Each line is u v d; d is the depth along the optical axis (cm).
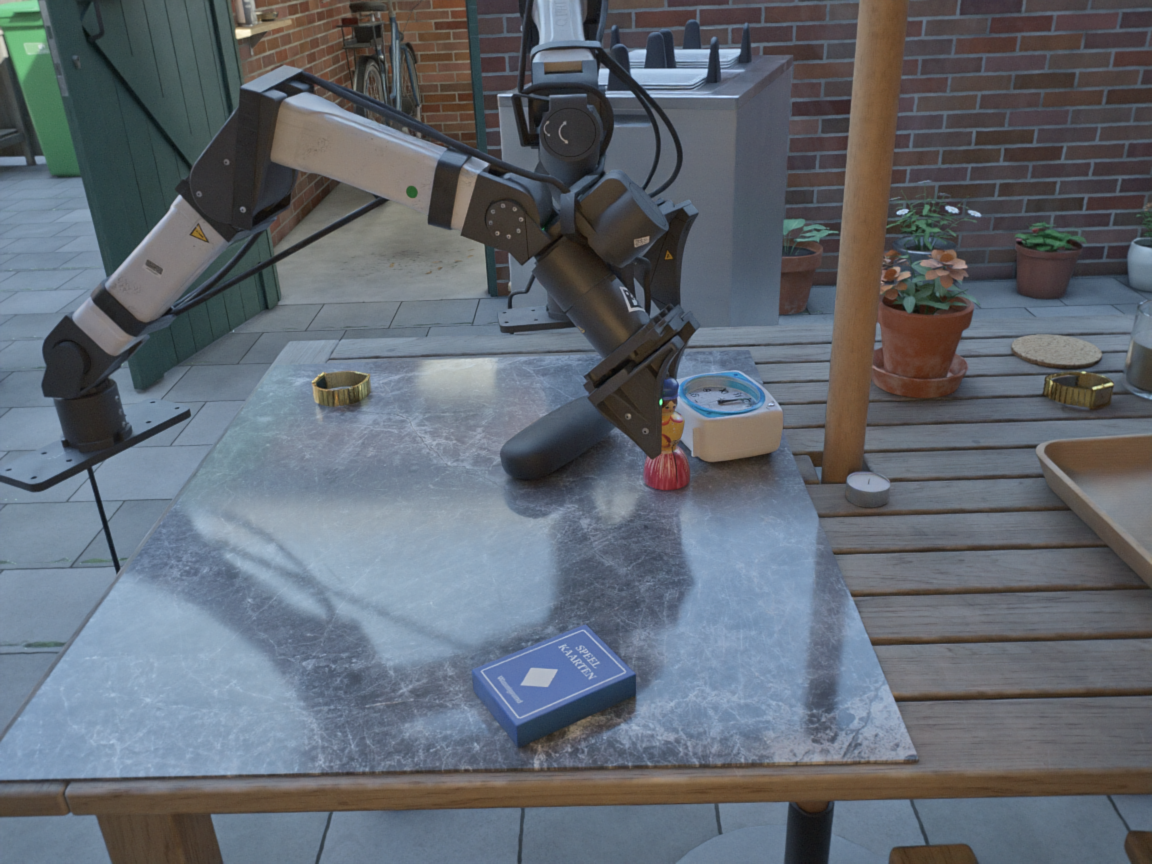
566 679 66.9
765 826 144.4
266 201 90.1
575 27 106.4
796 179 363.1
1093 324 128.6
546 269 88.4
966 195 365.1
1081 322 129.4
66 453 103.5
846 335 89.5
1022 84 348.1
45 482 98.3
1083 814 150.0
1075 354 118.4
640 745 63.8
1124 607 75.3
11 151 678.1
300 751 64.5
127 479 259.2
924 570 80.6
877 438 102.0
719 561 82.4
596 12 117.0
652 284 105.0
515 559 83.8
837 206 367.2
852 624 74.2
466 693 68.9
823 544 84.1
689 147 201.8
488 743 64.5
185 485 98.4
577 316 89.2
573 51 103.4
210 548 87.2
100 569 221.1
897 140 356.7
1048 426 103.0
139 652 74.4
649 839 148.8
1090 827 147.8
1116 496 88.7
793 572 80.5
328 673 71.4
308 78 90.7
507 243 86.3
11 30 589.3
